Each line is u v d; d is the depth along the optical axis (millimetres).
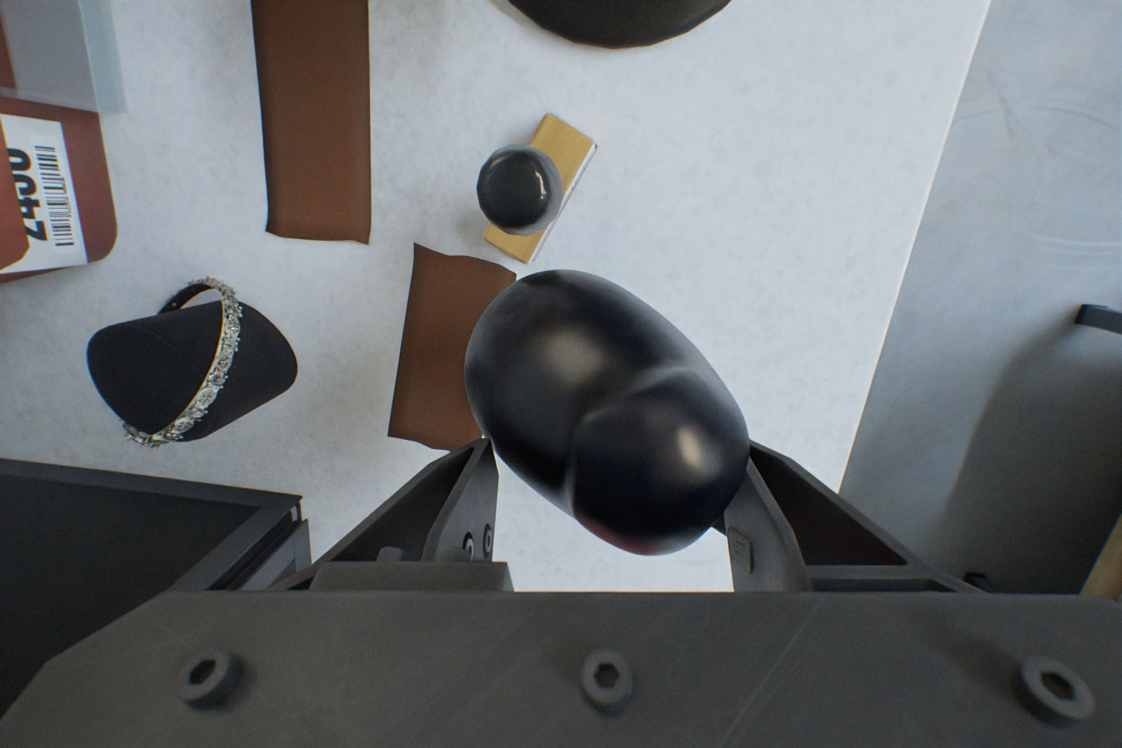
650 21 191
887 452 1099
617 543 94
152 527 248
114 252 245
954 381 1040
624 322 112
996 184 922
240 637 53
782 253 222
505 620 52
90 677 51
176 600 56
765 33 197
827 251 220
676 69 203
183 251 243
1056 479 1089
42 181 201
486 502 118
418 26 205
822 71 200
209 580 219
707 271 227
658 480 86
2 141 188
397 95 214
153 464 282
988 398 1045
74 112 212
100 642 53
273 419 268
